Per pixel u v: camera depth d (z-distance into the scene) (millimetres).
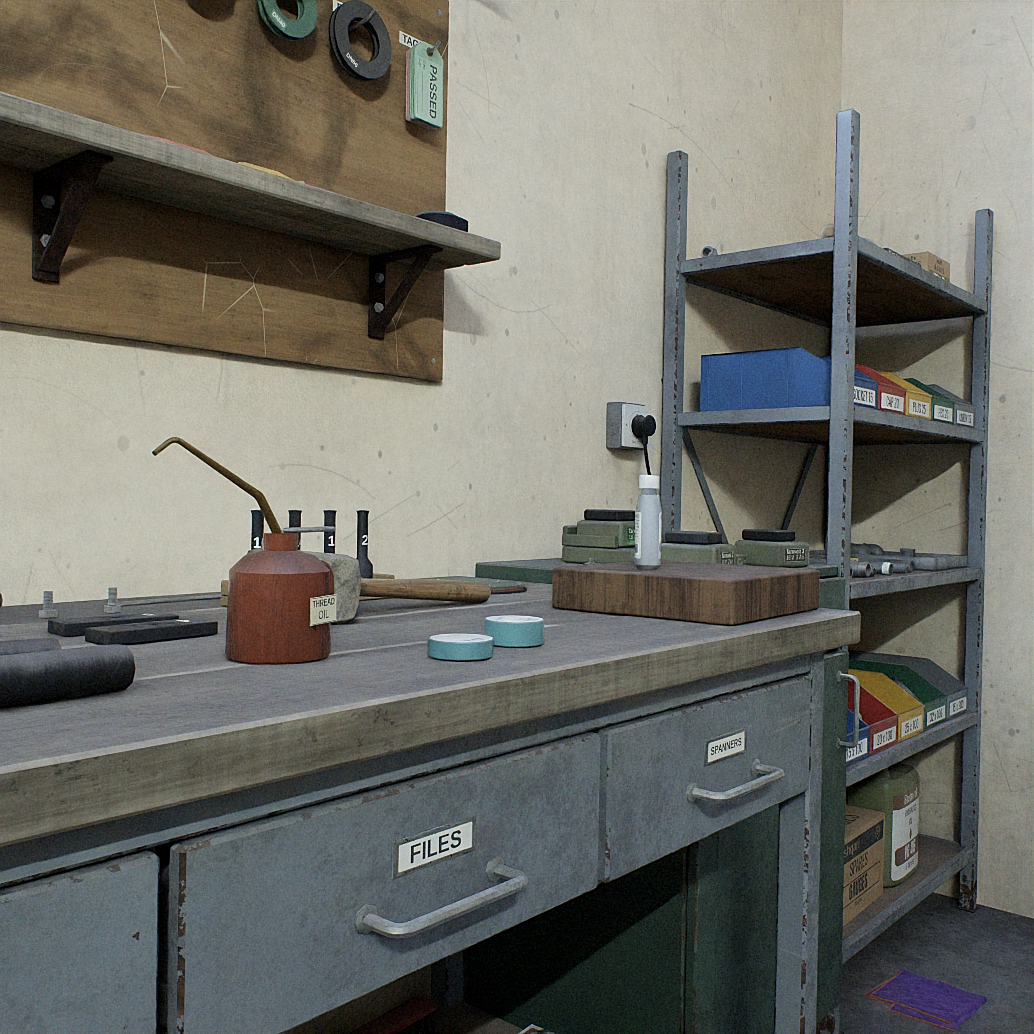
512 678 769
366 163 1538
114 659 661
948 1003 2063
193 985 596
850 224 1907
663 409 2173
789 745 1174
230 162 1191
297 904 652
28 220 1164
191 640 920
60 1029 537
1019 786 2539
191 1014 596
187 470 1345
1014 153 2550
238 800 621
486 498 1784
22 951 521
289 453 1467
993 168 2582
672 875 1489
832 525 1927
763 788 1128
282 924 643
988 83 2590
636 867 942
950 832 2647
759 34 2485
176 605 1196
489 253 1531
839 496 1918
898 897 2223
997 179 2575
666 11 2176
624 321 2085
